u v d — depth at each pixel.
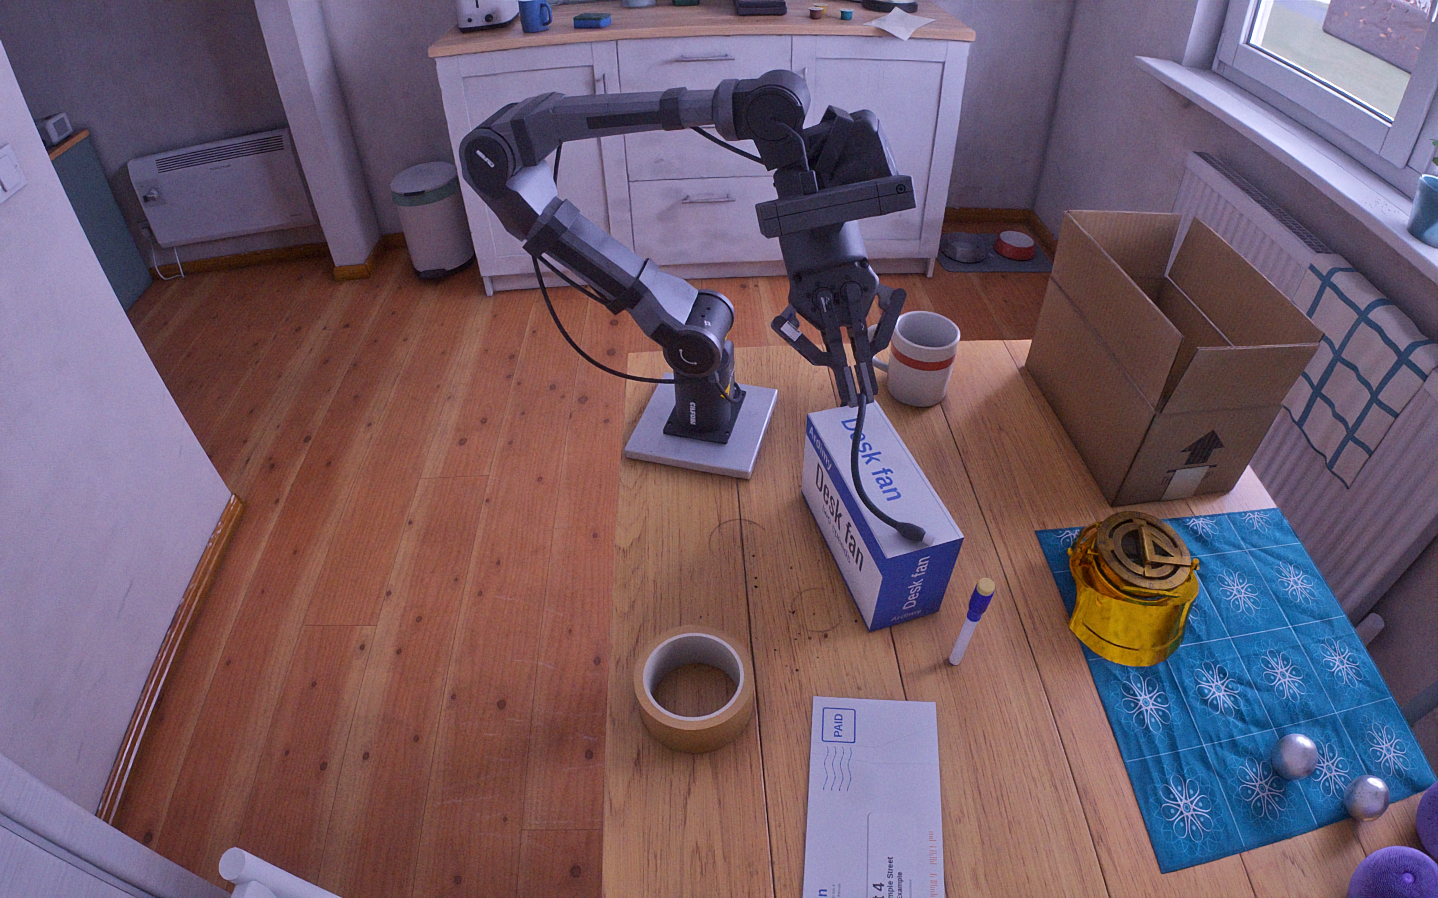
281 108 2.340
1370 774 0.543
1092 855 0.524
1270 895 0.480
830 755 0.597
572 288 2.517
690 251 2.417
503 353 2.248
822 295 0.648
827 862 0.530
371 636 1.509
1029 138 2.670
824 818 0.557
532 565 1.661
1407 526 1.103
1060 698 0.631
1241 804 0.541
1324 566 1.324
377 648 1.488
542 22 1.896
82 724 1.112
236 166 2.389
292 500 1.797
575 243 0.721
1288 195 1.459
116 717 1.212
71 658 1.111
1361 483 1.219
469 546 1.698
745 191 2.279
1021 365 0.989
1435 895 0.396
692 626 0.638
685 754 0.601
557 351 2.251
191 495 1.557
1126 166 2.152
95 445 1.231
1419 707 0.812
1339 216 1.308
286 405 2.081
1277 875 0.492
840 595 0.720
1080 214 0.834
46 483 1.089
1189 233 0.850
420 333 2.339
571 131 0.639
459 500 1.804
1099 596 0.666
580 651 1.501
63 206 1.114
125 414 1.328
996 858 0.529
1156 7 1.838
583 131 0.637
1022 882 0.513
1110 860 0.520
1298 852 0.503
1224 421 0.720
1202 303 0.837
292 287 2.600
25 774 0.522
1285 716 0.597
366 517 1.759
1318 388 1.315
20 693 0.968
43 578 1.063
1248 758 0.571
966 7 2.311
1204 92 1.580
